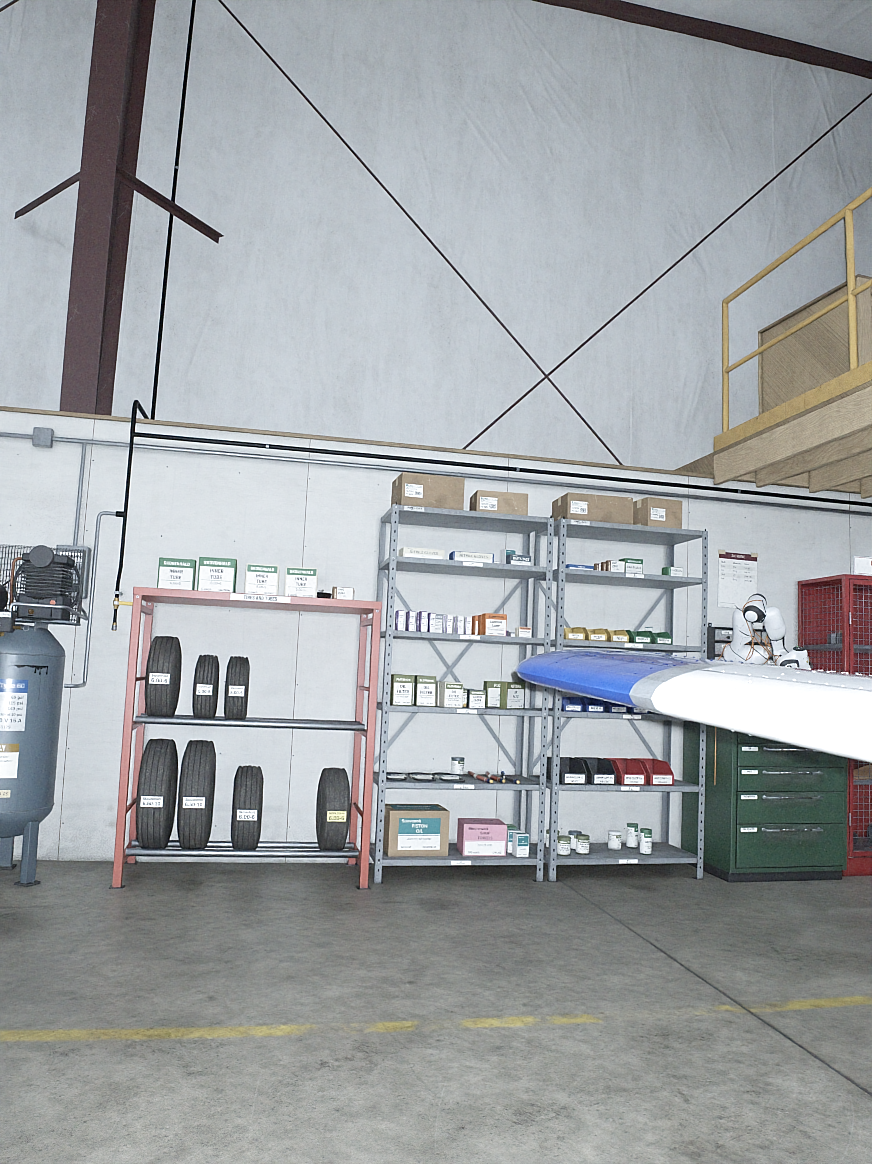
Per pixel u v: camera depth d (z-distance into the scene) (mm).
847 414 4273
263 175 5968
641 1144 1984
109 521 4740
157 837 4155
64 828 4537
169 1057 2328
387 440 5973
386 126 6198
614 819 5181
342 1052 2421
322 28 6179
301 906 3907
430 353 6094
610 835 4951
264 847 4541
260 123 5982
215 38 6008
